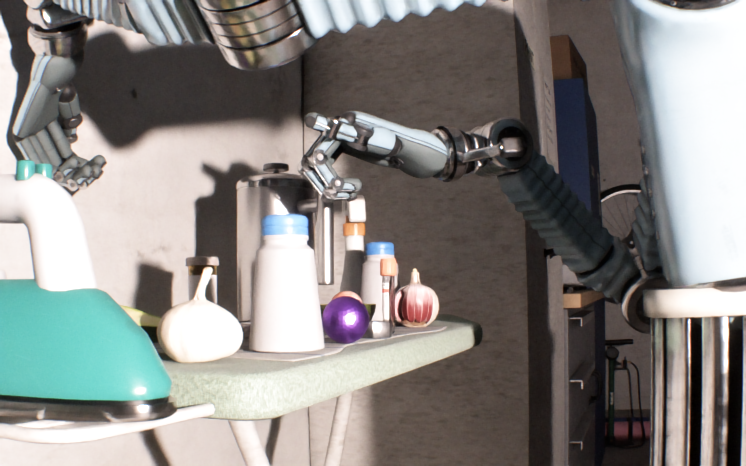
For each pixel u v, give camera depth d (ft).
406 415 4.886
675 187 1.891
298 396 1.598
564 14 15.838
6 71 2.698
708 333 1.865
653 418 2.026
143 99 3.562
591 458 9.626
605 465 12.054
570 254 3.144
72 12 2.193
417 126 4.975
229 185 4.316
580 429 7.192
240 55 1.854
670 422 1.923
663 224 1.954
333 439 3.395
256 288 2.027
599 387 9.129
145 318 1.952
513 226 4.728
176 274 3.782
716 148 1.829
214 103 4.186
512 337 4.689
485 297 4.761
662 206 1.945
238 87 4.445
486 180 4.802
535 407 4.874
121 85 3.400
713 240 1.832
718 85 1.832
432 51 4.969
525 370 4.648
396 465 4.888
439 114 4.929
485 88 4.836
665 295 1.924
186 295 3.856
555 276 6.082
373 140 2.697
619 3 1.947
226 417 1.506
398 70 5.041
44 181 1.400
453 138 2.882
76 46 2.456
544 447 5.269
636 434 13.736
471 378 4.759
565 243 3.101
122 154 3.402
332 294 5.106
